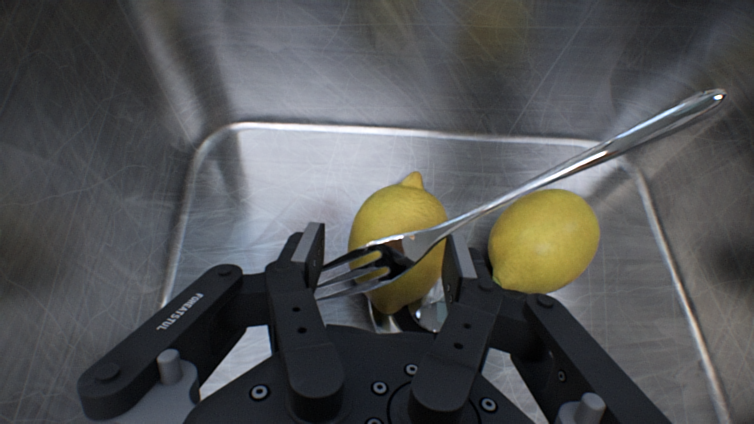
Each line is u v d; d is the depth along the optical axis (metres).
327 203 0.303
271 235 0.288
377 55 0.275
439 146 0.334
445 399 0.084
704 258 0.278
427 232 0.172
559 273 0.239
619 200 0.324
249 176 0.308
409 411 0.088
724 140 0.271
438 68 0.284
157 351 0.101
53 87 0.170
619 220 0.316
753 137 0.253
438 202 0.245
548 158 0.337
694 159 0.290
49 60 0.168
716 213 0.272
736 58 0.257
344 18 0.251
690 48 0.267
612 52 0.273
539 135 0.343
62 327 0.176
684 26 0.257
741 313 0.253
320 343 0.101
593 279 0.292
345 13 0.249
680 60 0.275
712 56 0.265
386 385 0.097
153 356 0.100
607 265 0.298
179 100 0.275
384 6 0.245
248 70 0.286
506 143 0.341
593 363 0.108
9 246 0.149
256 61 0.279
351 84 0.297
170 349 0.102
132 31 0.223
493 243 0.260
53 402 0.171
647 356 0.270
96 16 0.197
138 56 0.231
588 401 0.096
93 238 0.196
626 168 0.338
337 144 0.327
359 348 0.109
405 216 0.229
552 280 0.242
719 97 0.166
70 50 0.180
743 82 0.259
